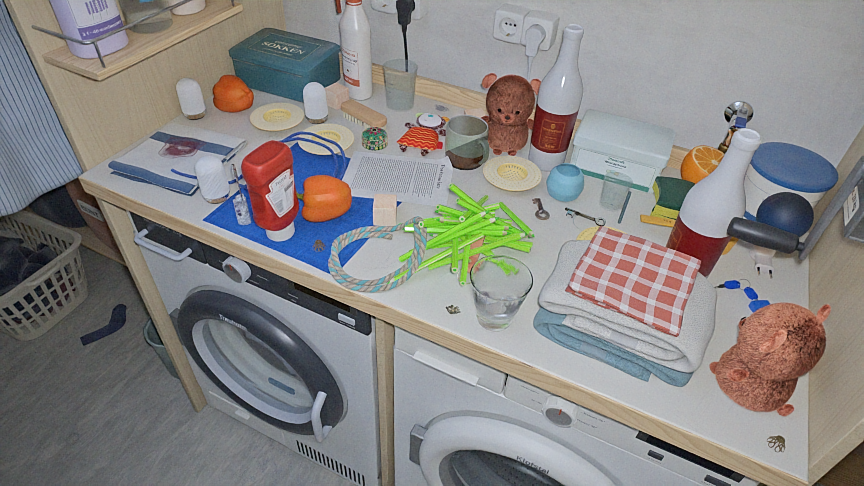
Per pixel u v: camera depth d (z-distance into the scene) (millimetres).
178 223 1013
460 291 902
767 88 1065
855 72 987
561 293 780
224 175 1014
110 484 1544
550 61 1225
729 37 1042
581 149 1109
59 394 1736
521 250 926
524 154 1192
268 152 875
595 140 1081
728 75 1082
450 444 1054
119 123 1125
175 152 1106
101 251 1994
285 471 1589
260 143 1184
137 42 992
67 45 973
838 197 664
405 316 867
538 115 1084
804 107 1056
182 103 1210
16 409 1695
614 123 1125
